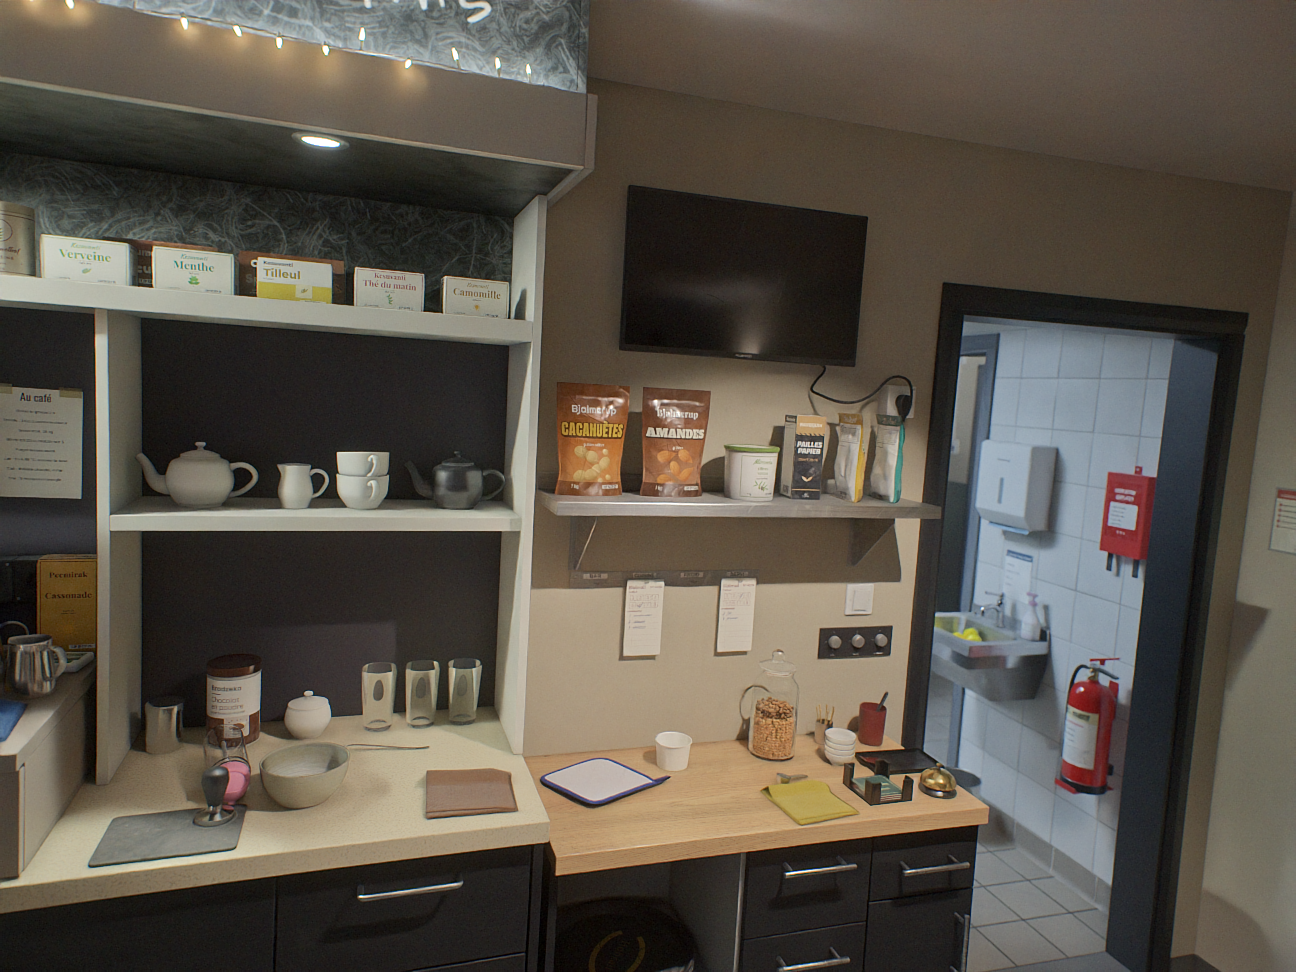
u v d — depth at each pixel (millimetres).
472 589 2010
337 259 1839
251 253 1671
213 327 1781
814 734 2342
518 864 1556
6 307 1671
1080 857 3342
